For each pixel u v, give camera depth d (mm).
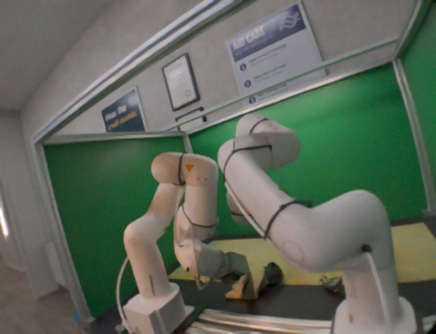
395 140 883
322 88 1006
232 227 1342
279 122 1126
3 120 2999
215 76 1369
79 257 784
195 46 1415
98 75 1982
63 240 729
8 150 2991
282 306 608
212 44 1350
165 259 1100
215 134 1321
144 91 1699
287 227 294
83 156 886
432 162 765
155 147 1214
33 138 714
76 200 826
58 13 1708
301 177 1105
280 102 1111
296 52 1099
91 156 914
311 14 1045
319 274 708
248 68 1241
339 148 1002
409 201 879
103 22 1867
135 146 1108
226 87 1340
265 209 325
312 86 1000
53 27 1844
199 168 544
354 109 950
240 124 528
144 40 1636
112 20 1801
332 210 300
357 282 317
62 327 2049
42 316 2332
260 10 1171
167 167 553
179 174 554
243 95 989
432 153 742
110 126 1953
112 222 924
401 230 805
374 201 316
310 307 570
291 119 1095
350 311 342
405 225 830
